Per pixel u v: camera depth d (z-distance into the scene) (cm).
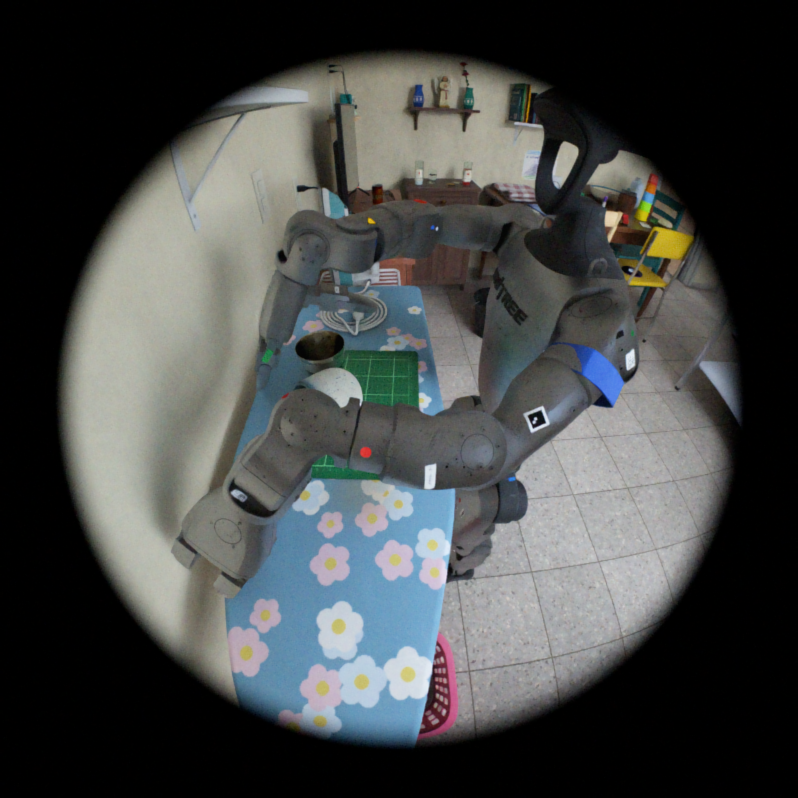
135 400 31.7
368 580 35.4
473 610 102.3
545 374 25.8
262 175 67.0
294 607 33.1
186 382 41.7
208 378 47.6
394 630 31.7
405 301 78.7
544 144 30.7
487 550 81.3
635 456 144.3
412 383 57.8
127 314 30.3
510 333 39.0
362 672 28.8
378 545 38.2
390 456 22.9
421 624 32.1
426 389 57.0
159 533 33.8
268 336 35.3
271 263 76.3
